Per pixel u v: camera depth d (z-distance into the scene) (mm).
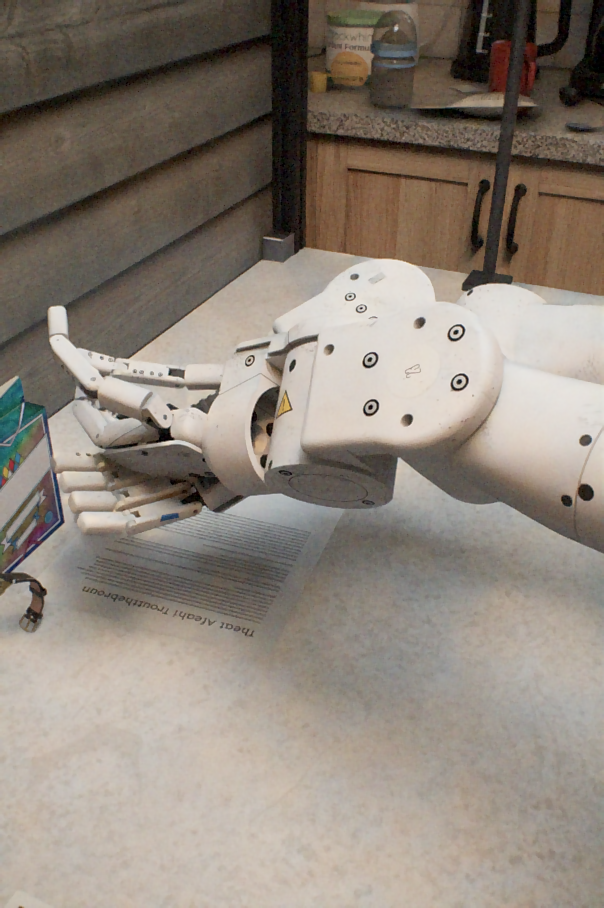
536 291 1252
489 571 740
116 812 544
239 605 701
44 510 756
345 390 460
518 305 605
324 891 503
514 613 698
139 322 1065
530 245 1523
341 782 564
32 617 687
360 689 630
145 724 601
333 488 513
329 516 801
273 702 619
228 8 1088
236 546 763
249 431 529
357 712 612
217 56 1091
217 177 1160
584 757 582
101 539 769
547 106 1575
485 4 1698
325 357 477
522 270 1542
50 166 852
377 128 1493
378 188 1580
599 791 560
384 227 1613
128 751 583
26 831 532
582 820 543
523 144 1413
